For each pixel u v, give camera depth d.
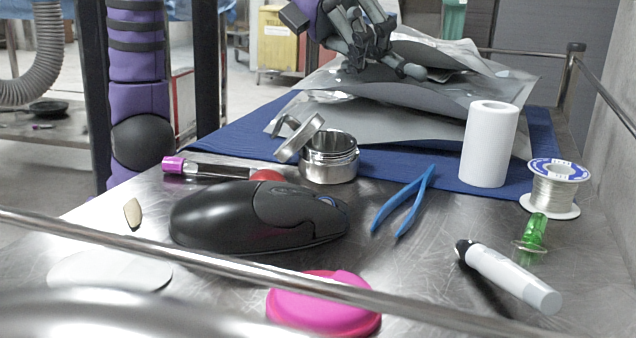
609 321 0.317
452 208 0.462
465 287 0.346
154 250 0.218
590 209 0.470
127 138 0.921
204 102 1.099
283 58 4.716
